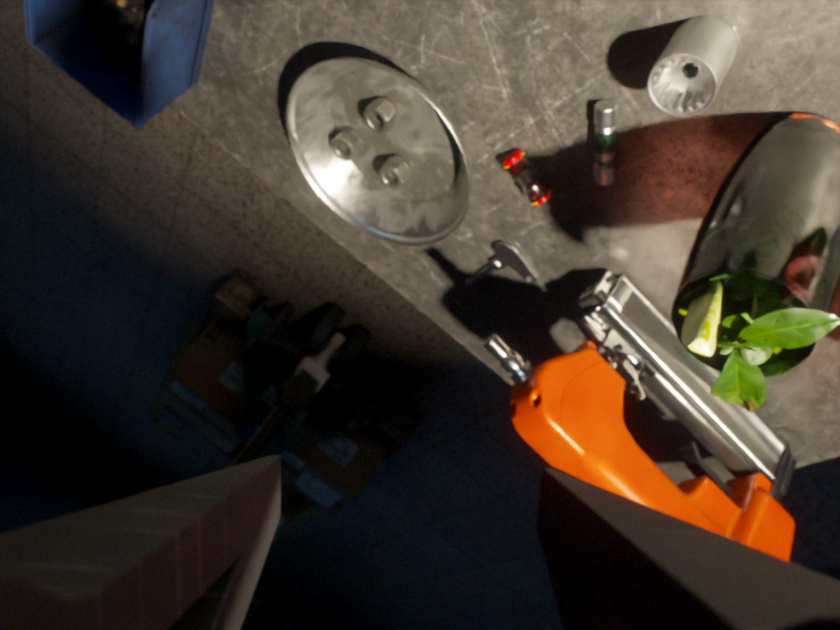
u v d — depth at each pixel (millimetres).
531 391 460
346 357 2226
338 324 2425
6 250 3463
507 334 646
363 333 2273
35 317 3923
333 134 562
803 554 2031
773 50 378
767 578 69
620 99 439
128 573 65
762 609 62
